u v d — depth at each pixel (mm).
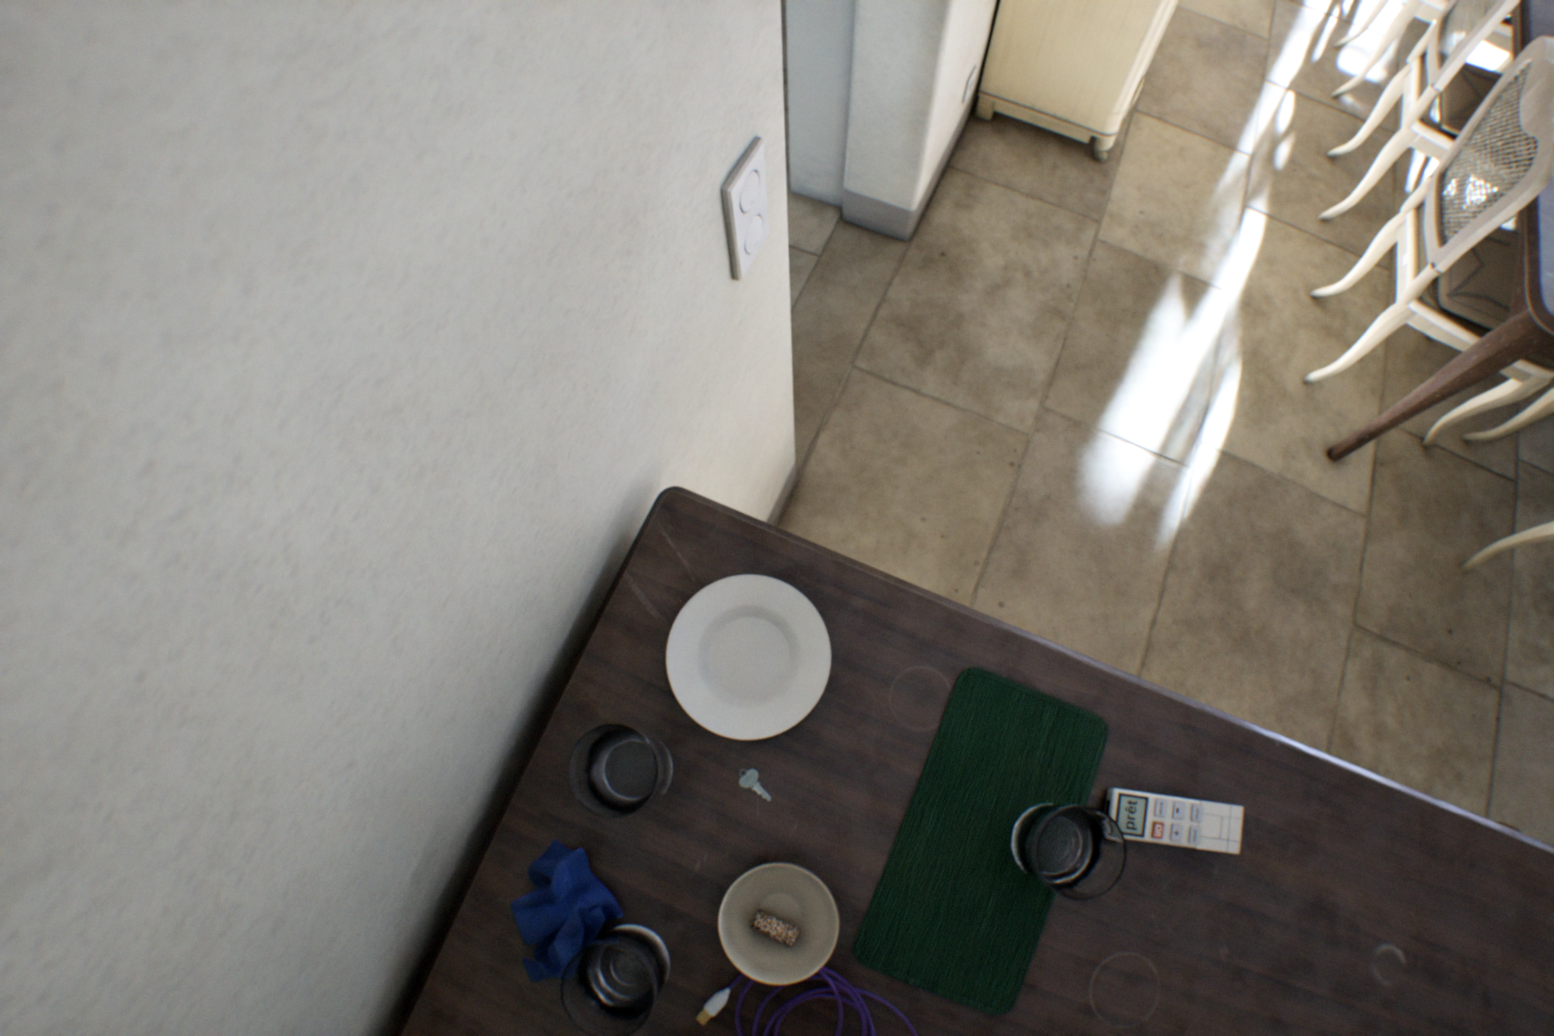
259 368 294
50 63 177
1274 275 2084
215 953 383
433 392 423
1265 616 1735
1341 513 1824
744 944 660
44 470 216
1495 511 1821
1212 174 2221
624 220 558
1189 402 1935
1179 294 2055
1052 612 1749
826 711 757
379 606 447
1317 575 1768
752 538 819
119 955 313
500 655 648
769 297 1017
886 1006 659
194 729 322
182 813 329
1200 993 653
